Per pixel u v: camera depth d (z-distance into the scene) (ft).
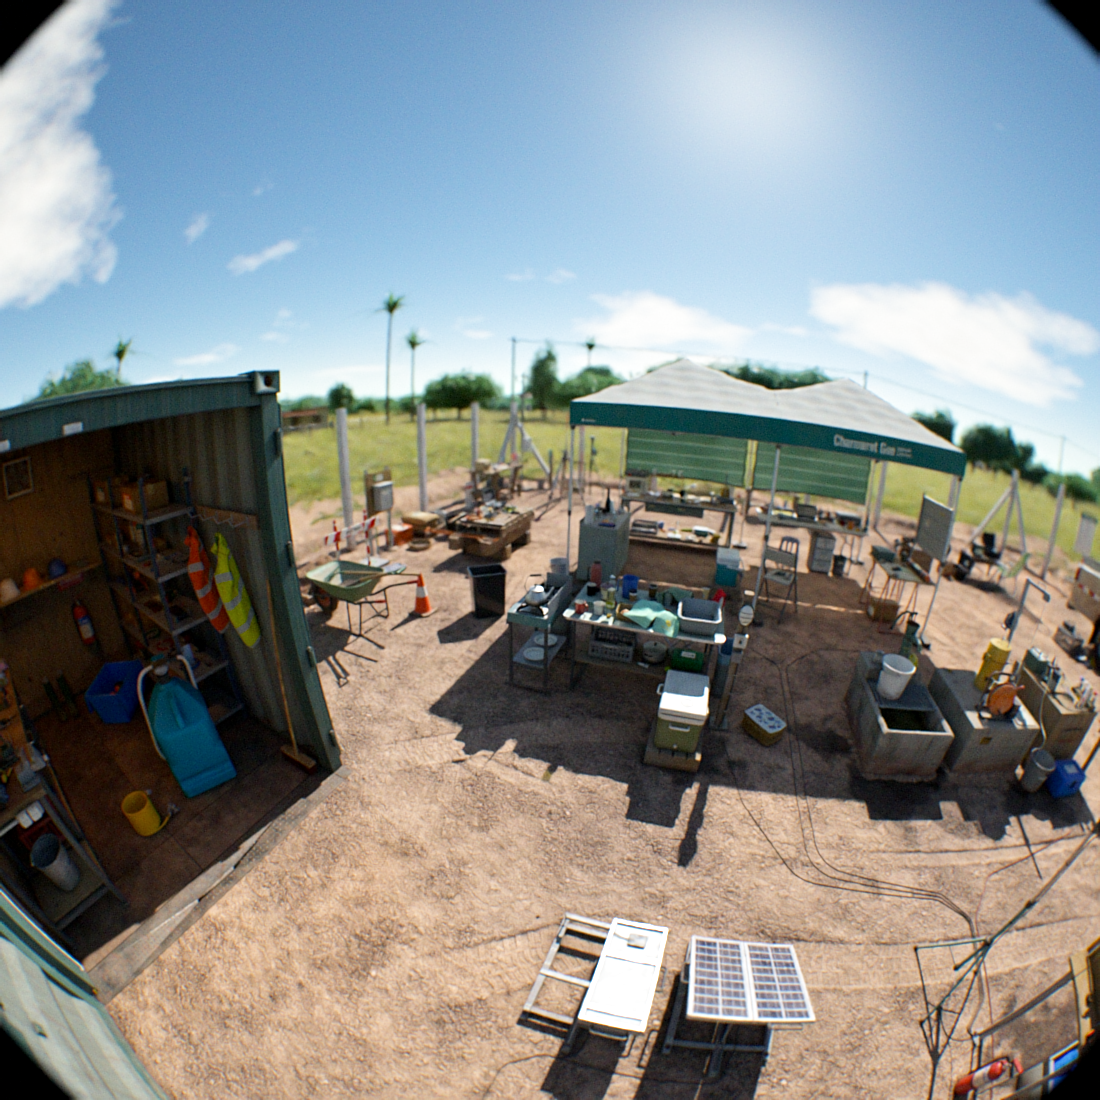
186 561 7.815
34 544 6.439
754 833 6.963
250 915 4.473
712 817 7.478
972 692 7.969
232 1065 1.792
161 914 3.661
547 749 9.493
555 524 27.441
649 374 17.081
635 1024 3.218
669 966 4.578
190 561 7.121
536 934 5.218
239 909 4.497
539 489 37.845
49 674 6.804
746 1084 2.403
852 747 8.841
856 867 5.678
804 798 7.621
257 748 8.294
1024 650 11.670
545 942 5.082
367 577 13.550
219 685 9.598
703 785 8.335
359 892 5.542
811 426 12.933
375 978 4.093
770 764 8.738
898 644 13.415
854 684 10.185
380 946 4.655
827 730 9.612
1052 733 5.737
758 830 7.018
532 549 22.803
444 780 8.377
